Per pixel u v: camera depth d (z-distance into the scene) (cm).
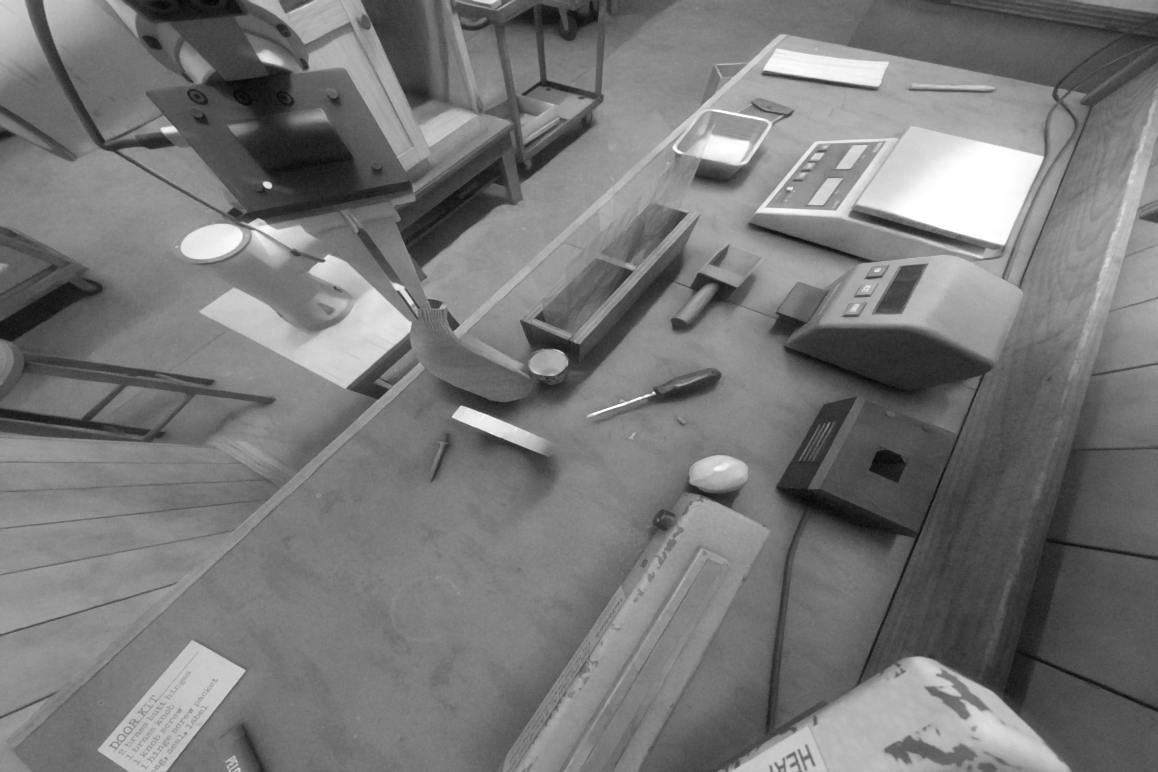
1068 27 61.8
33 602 46.7
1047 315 40.3
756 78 68.7
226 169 18.6
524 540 36.2
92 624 47.7
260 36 16.9
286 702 31.4
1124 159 46.9
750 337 45.3
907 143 47.3
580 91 191.6
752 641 32.3
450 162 132.2
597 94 186.6
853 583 34.0
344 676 32.0
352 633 33.3
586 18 256.2
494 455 39.9
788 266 49.8
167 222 181.1
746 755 14.3
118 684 32.2
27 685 38.6
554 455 39.7
